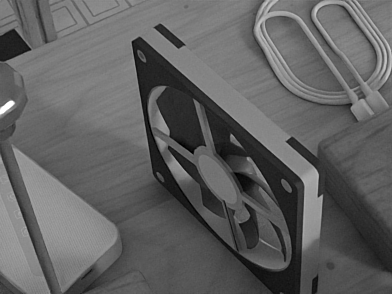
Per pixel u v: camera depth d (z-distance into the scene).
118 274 0.574
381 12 0.679
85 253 0.566
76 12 1.725
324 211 0.590
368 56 0.657
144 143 0.627
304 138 0.622
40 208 0.585
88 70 0.664
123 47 0.674
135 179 0.612
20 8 1.421
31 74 0.665
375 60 0.655
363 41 0.665
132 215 0.597
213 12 0.688
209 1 0.694
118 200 0.603
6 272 0.561
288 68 0.652
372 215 0.550
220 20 0.683
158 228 0.590
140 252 0.582
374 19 0.676
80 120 0.640
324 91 0.639
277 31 0.674
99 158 0.622
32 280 0.557
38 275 0.559
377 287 0.559
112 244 0.568
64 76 0.663
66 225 0.577
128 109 0.643
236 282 0.567
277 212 0.592
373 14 0.678
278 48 0.666
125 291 0.529
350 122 0.627
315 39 0.661
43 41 1.486
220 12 0.687
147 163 0.618
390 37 0.665
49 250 0.568
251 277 0.568
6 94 0.327
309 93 0.639
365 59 0.656
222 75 0.655
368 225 0.560
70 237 0.572
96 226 0.576
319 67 0.654
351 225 0.584
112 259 0.575
